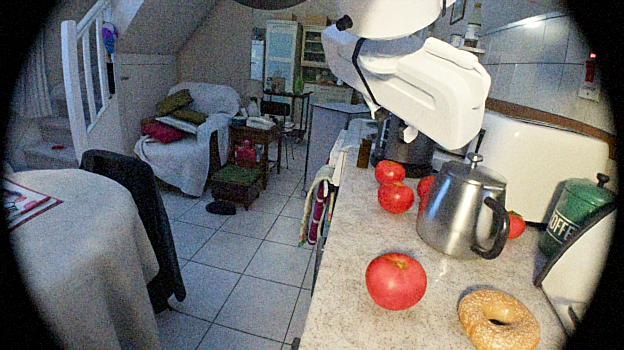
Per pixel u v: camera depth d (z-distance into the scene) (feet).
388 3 0.591
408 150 2.111
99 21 5.998
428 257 1.227
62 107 7.686
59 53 7.393
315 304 0.925
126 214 2.185
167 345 3.543
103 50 6.350
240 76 9.088
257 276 5.073
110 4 6.169
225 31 8.643
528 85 2.796
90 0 7.947
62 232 1.810
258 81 8.373
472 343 0.803
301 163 11.227
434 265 1.175
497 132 1.513
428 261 1.199
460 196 1.164
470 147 1.822
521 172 1.450
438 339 0.818
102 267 1.763
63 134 7.081
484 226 1.139
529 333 0.734
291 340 3.896
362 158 2.263
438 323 0.879
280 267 5.368
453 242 1.197
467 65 0.605
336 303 0.936
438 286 1.051
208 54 9.028
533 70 2.710
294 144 13.822
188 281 4.746
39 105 6.707
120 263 1.903
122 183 3.242
